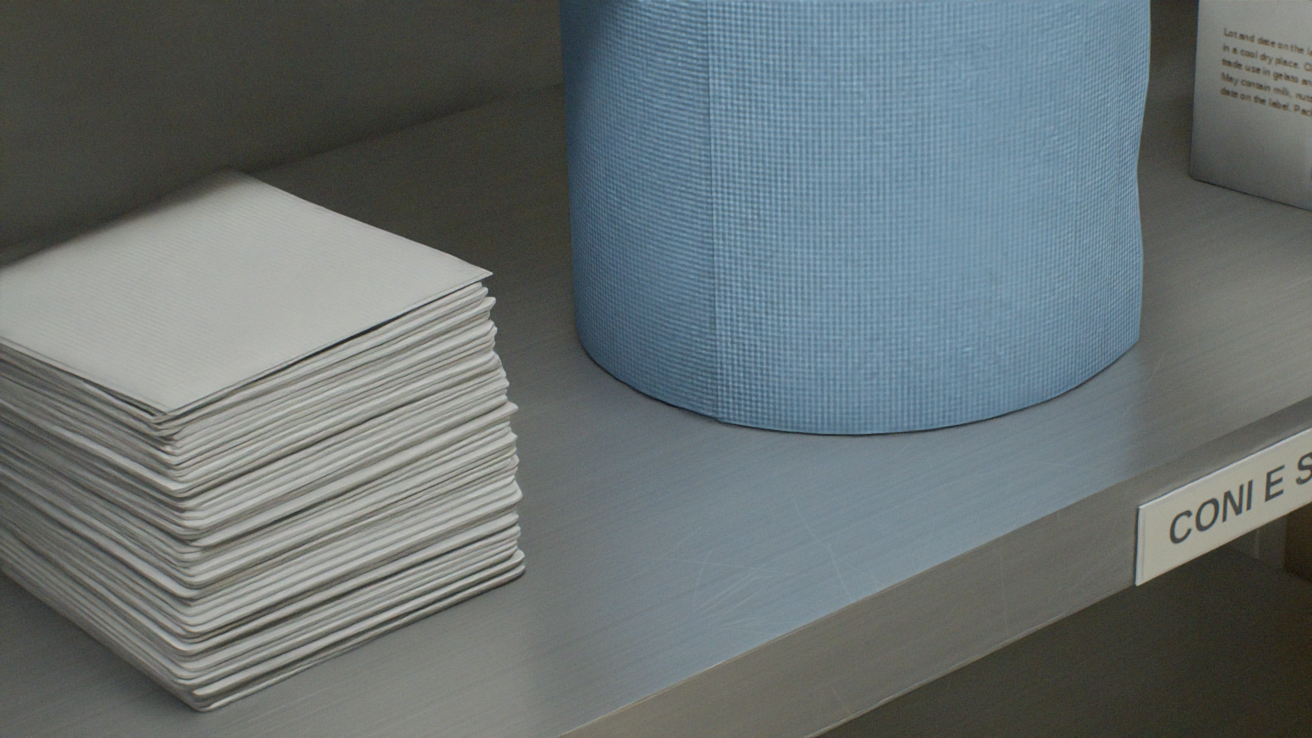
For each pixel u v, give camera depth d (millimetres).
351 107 1260
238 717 812
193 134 1213
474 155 1216
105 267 853
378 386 821
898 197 924
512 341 1041
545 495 930
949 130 917
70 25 1159
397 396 826
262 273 844
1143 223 1122
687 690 826
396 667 834
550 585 876
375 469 826
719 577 876
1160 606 1676
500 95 1311
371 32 1254
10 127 1156
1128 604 1679
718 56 914
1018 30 912
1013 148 929
